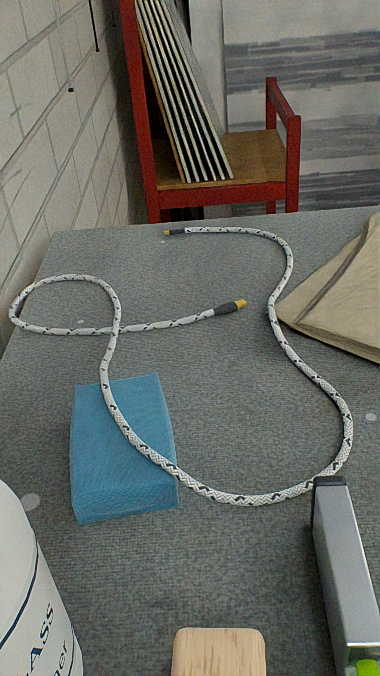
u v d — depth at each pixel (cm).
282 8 187.7
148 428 37.3
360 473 35.7
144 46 135.9
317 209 218.5
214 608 29.4
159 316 51.9
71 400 43.5
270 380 43.5
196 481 33.5
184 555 32.0
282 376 43.8
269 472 36.3
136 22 130.9
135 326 49.9
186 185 156.4
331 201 217.1
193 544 32.6
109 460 35.3
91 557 32.4
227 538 32.7
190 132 149.1
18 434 40.9
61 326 51.8
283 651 27.4
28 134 69.1
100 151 119.1
